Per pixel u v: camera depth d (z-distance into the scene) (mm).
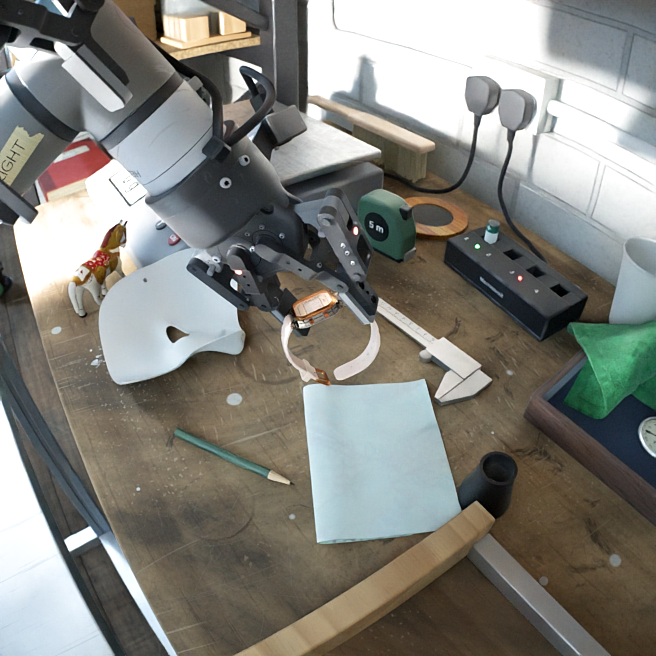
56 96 238
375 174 645
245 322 523
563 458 395
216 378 467
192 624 298
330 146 640
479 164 733
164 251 546
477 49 639
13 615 291
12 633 280
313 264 341
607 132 512
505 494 344
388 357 487
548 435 410
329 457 396
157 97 261
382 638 283
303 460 402
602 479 372
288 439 418
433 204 688
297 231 325
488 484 338
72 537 1085
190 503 370
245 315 531
